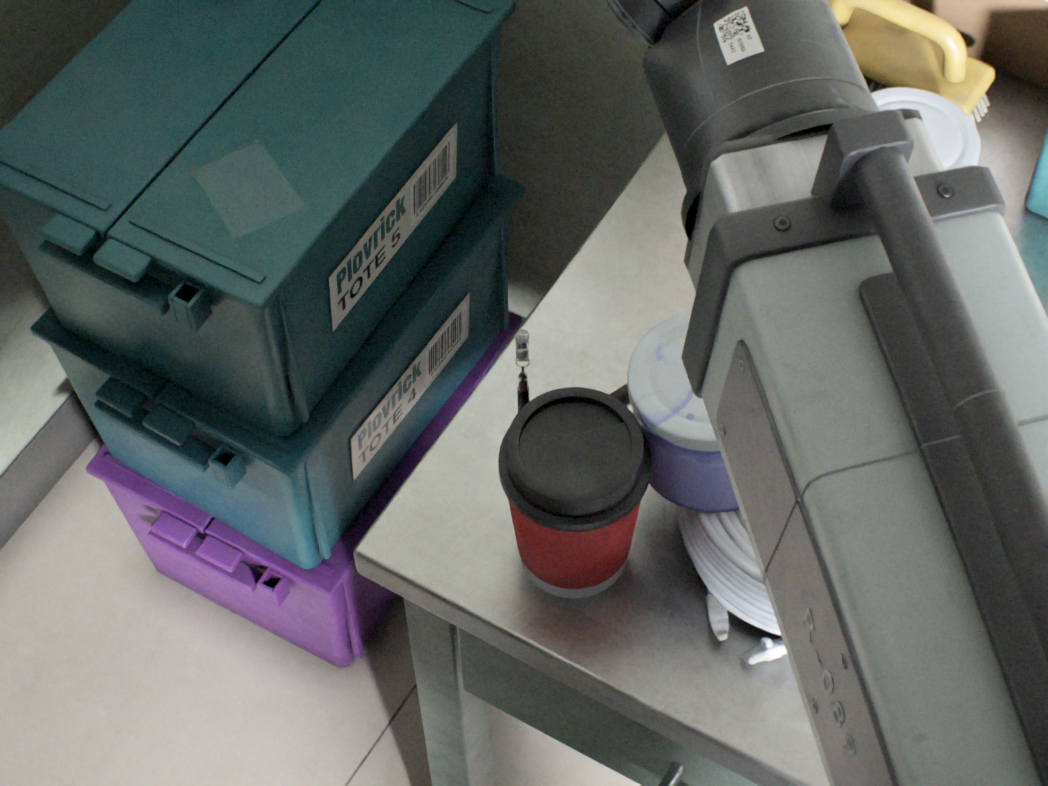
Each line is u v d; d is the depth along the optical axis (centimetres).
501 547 105.7
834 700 45.8
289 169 135.0
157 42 144.0
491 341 179.9
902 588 42.9
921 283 43.7
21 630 187.7
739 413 49.6
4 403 182.8
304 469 149.6
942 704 41.5
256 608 182.0
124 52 143.4
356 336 150.0
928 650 42.1
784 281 46.9
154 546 183.6
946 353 42.9
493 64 148.4
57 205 133.5
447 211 156.4
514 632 102.3
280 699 182.5
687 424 94.8
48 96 140.7
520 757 178.1
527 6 158.7
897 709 41.6
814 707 47.9
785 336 46.1
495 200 162.6
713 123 51.9
